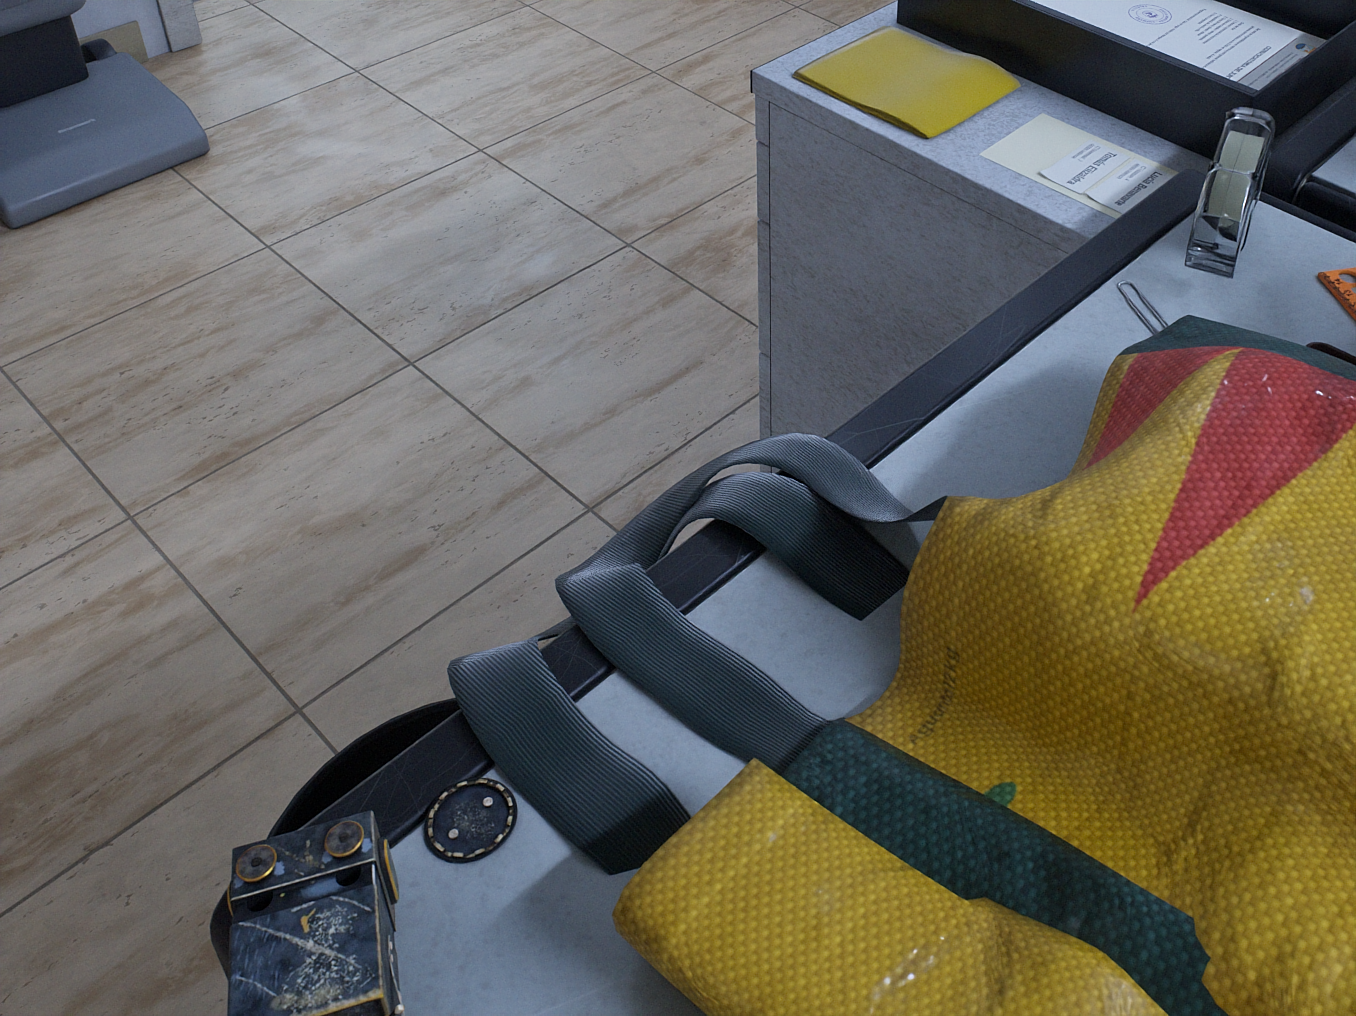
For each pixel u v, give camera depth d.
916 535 0.589
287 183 2.105
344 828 0.425
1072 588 0.463
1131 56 1.084
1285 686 0.425
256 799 1.276
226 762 1.305
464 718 0.509
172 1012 1.121
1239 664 0.433
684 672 0.526
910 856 0.453
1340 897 0.401
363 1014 0.394
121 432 1.659
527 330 1.838
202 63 2.400
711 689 0.521
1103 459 0.520
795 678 0.528
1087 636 0.458
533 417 1.702
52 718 1.338
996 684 0.487
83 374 1.740
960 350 0.690
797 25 2.590
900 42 1.200
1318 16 1.242
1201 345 0.576
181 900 1.196
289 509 1.567
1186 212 0.799
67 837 1.240
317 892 0.413
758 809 0.449
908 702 0.510
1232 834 0.425
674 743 0.503
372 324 1.838
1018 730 0.485
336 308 1.863
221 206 2.050
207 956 1.158
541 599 1.474
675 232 2.032
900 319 1.163
